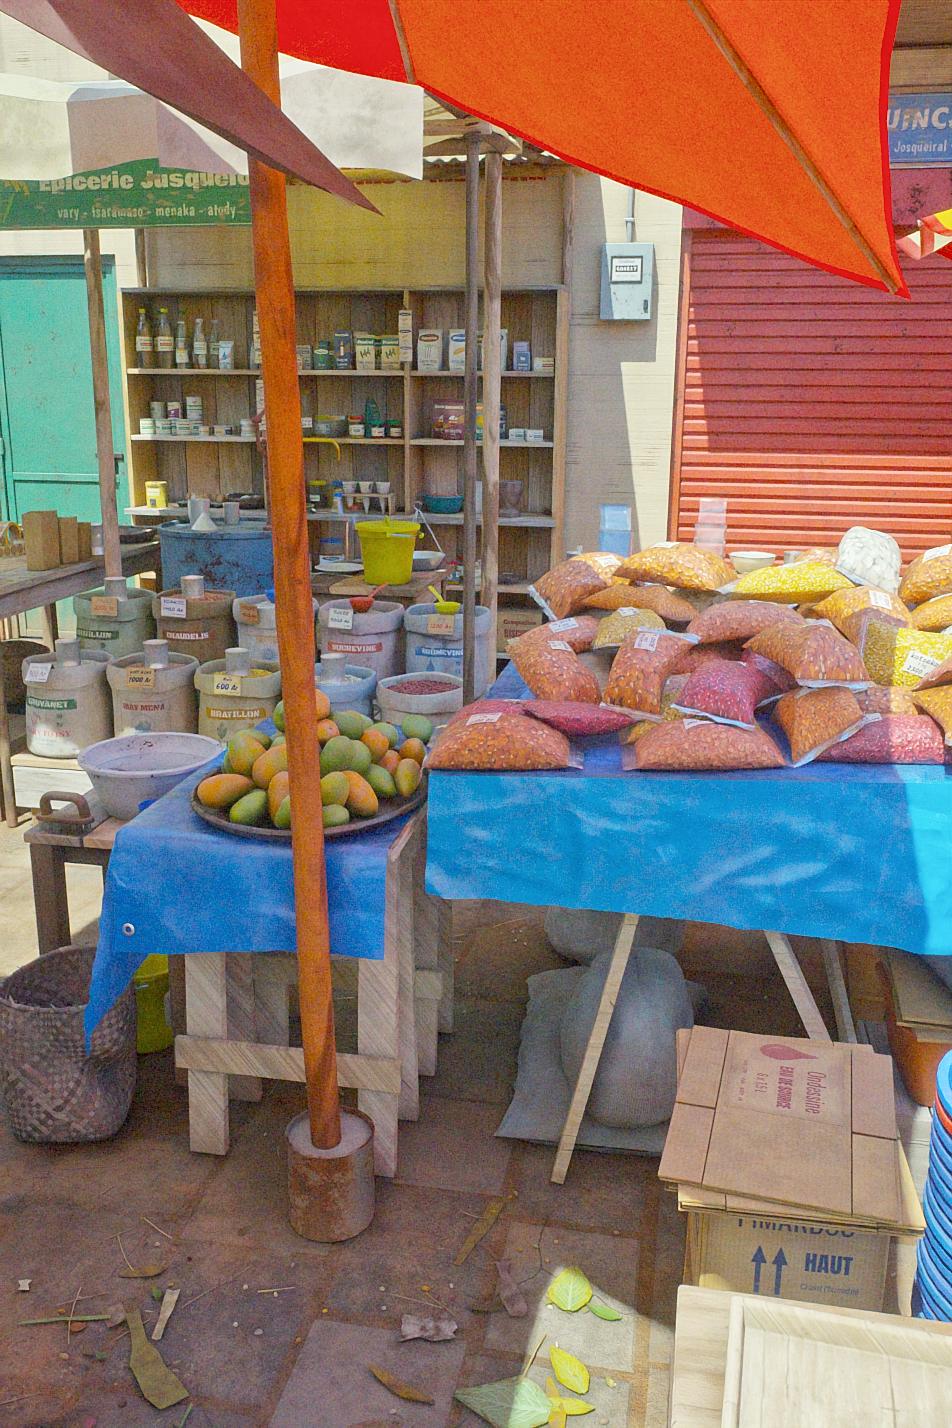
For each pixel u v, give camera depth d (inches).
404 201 228.19
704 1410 31.67
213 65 41.74
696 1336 34.13
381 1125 86.29
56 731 150.85
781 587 96.55
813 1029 79.87
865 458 227.31
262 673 151.23
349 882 75.75
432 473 238.89
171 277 240.27
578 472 234.67
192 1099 88.86
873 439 226.55
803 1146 62.34
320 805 72.76
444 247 228.90
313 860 73.21
